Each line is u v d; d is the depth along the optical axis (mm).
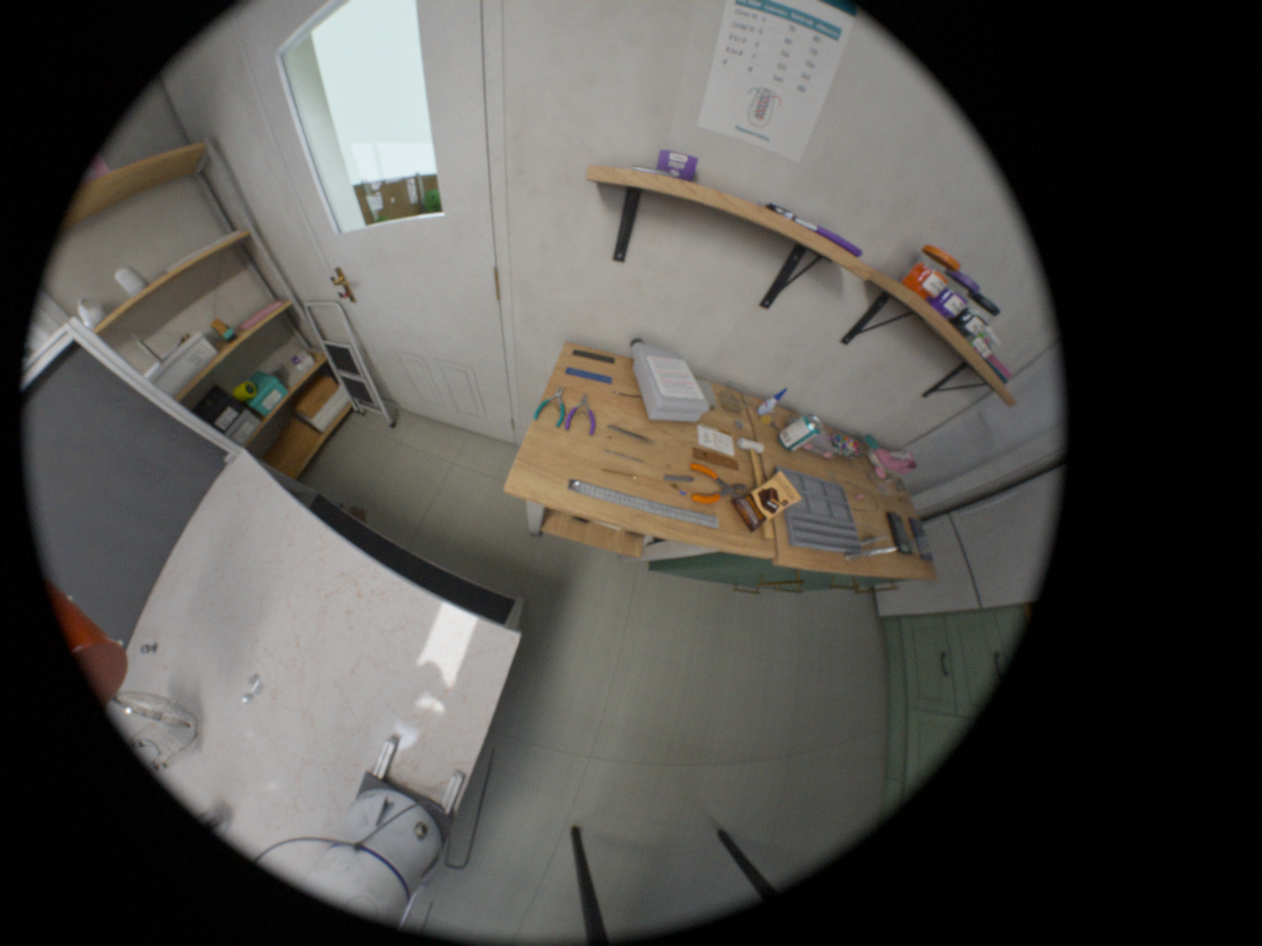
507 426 1268
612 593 955
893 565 244
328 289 783
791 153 166
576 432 491
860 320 290
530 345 766
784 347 448
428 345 920
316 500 933
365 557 432
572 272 525
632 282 496
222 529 390
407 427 1493
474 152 335
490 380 988
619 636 835
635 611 899
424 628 362
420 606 387
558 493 411
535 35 136
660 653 772
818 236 190
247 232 490
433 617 377
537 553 1070
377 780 146
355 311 863
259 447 1042
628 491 414
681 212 336
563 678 730
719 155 228
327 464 1291
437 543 1074
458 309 724
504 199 416
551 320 662
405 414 1559
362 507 1148
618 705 645
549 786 424
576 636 842
